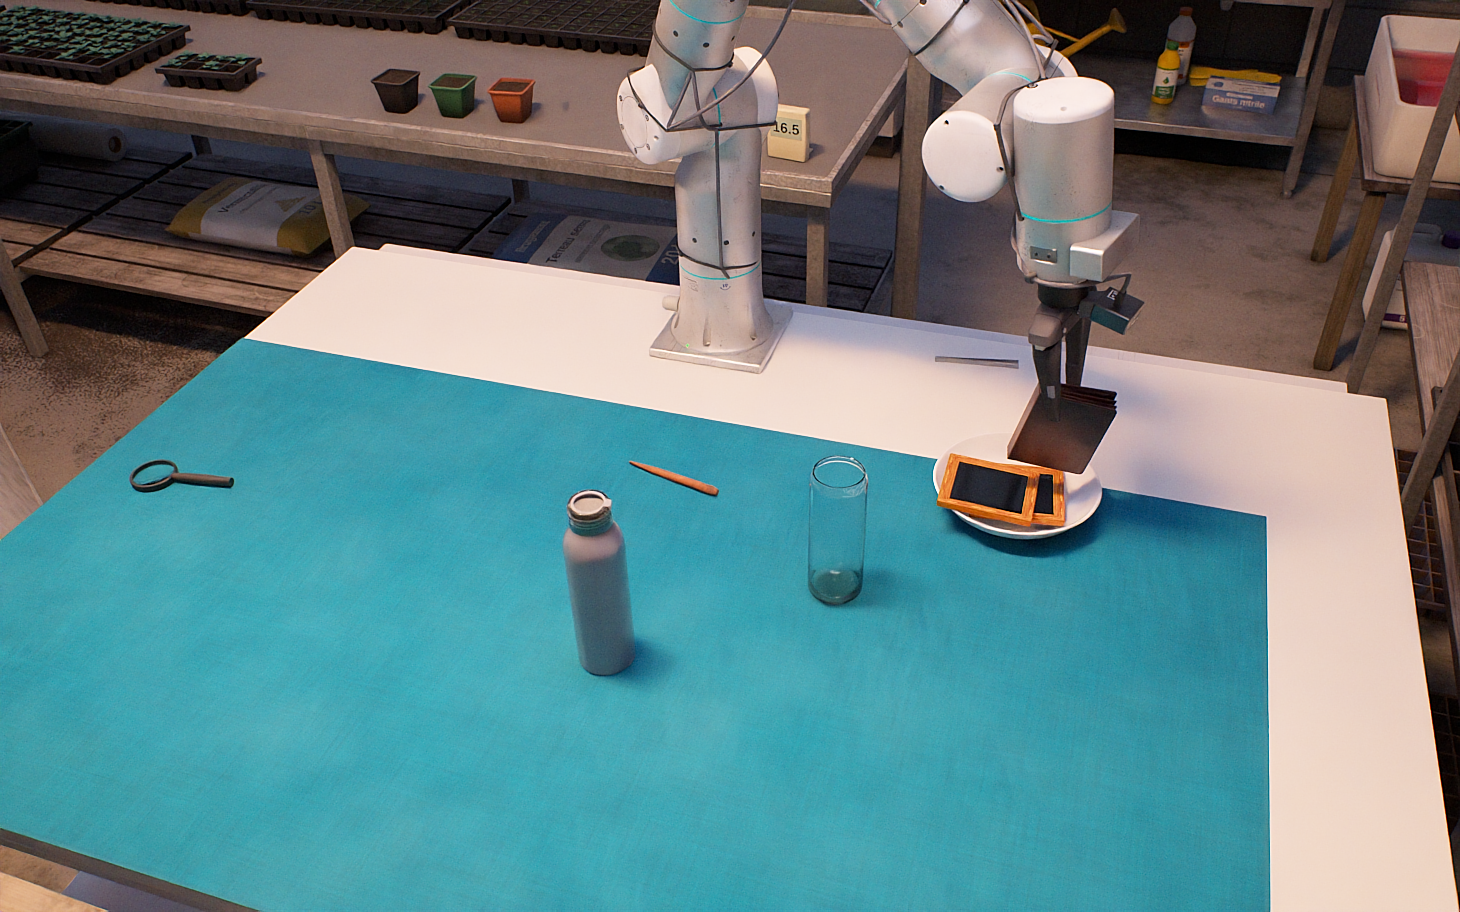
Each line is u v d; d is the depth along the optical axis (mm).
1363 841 1189
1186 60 4132
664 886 1170
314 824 1237
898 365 1865
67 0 3286
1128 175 4106
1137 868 1171
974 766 1271
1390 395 3076
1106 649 1394
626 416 1778
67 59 2783
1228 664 1371
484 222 3403
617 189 2438
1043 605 1452
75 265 3259
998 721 1316
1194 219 3846
